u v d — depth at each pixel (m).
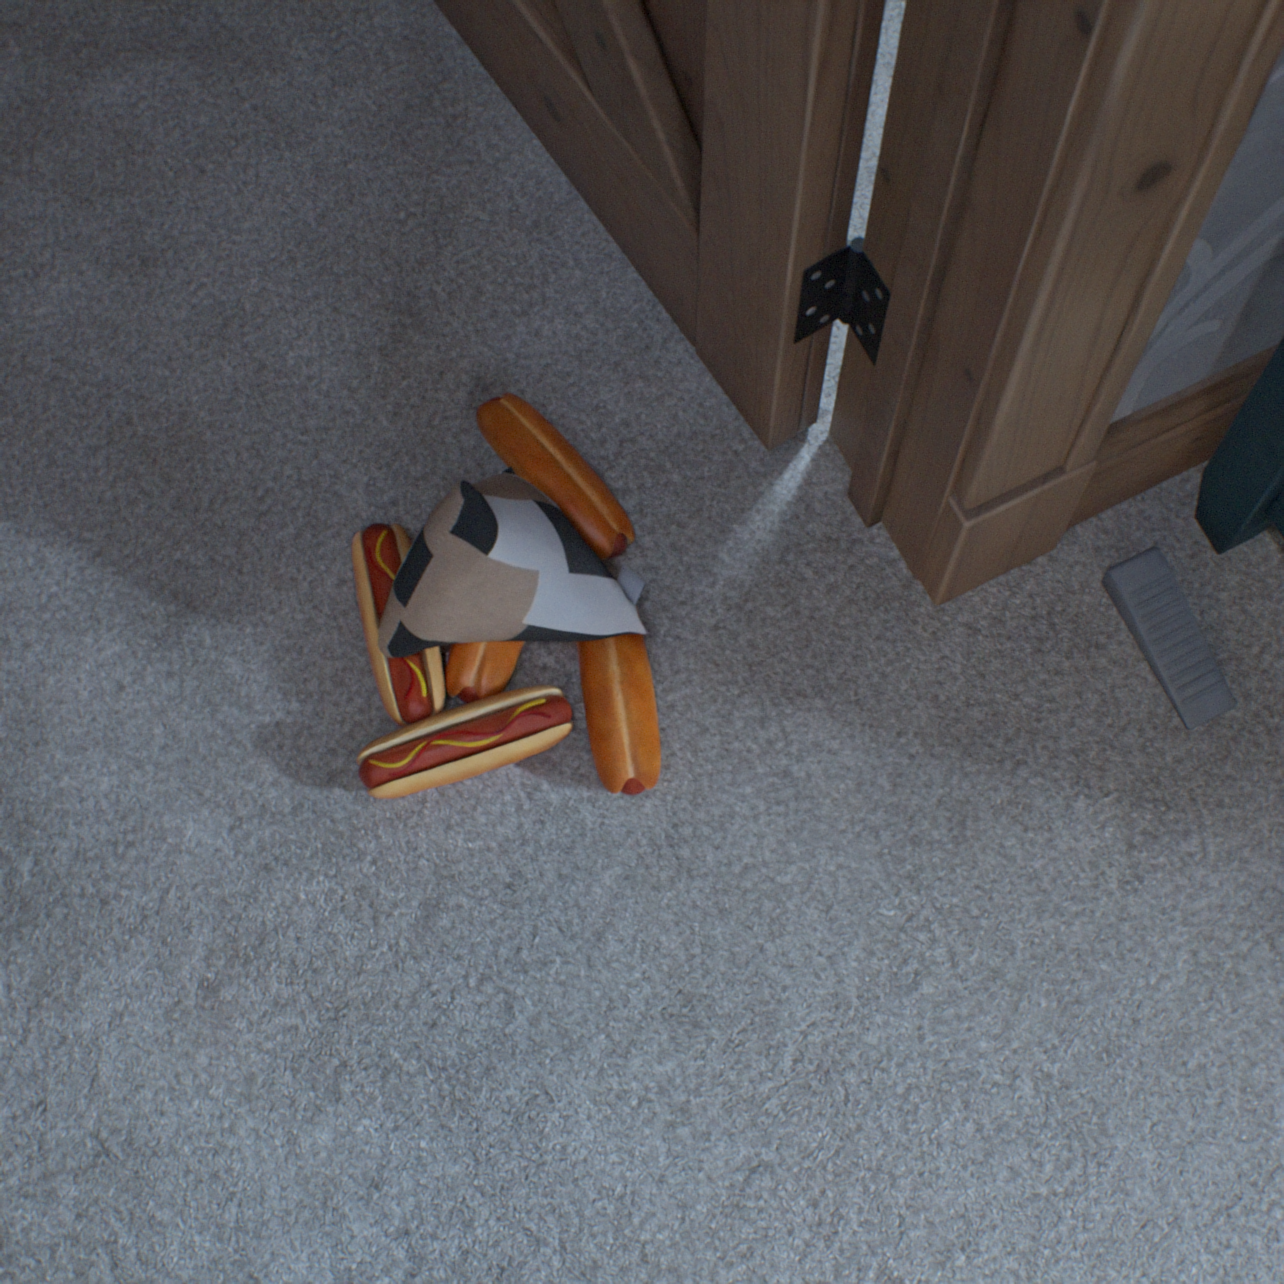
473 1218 1.377
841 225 1.249
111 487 1.538
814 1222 1.374
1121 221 1.023
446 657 1.496
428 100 1.636
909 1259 1.366
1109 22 0.854
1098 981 1.421
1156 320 1.165
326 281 1.587
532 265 1.589
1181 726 1.476
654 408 1.552
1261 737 1.472
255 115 1.634
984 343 1.159
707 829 1.457
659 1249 1.370
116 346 1.573
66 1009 1.421
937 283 1.169
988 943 1.430
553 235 1.597
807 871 1.447
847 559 1.516
